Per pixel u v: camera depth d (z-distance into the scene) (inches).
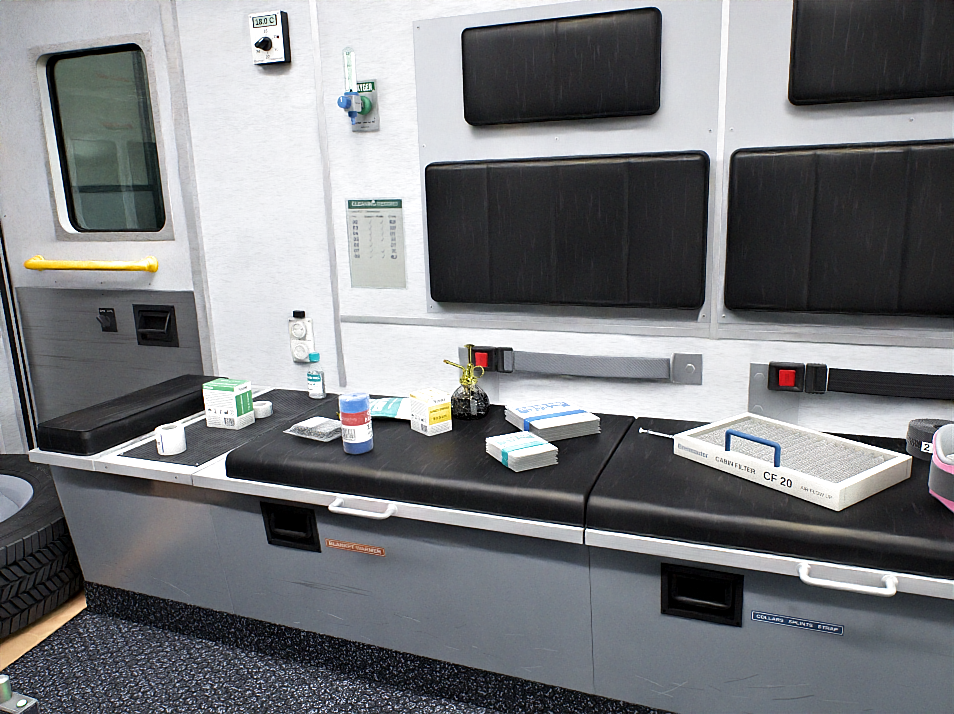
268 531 56.27
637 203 60.01
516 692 52.54
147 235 82.35
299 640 59.13
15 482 77.78
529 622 50.24
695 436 51.13
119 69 177.03
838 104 54.74
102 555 65.15
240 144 74.74
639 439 53.85
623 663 48.56
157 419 66.70
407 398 62.74
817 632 42.74
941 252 53.03
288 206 74.29
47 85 84.39
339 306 74.61
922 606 39.96
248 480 54.27
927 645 40.62
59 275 88.71
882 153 53.06
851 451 47.75
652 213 59.76
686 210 58.79
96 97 181.44
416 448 53.62
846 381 57.87
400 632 55.05
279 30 69.00
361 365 75.28
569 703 51.11
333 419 61.11
